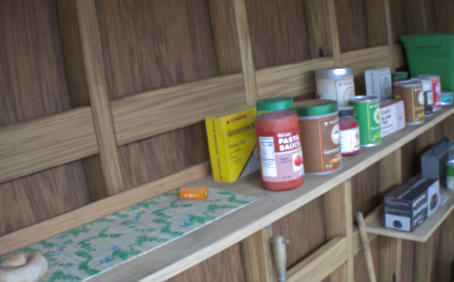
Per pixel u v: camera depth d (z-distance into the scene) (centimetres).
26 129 73.3
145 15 98.9
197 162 113.1
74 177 90.0
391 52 164.9
